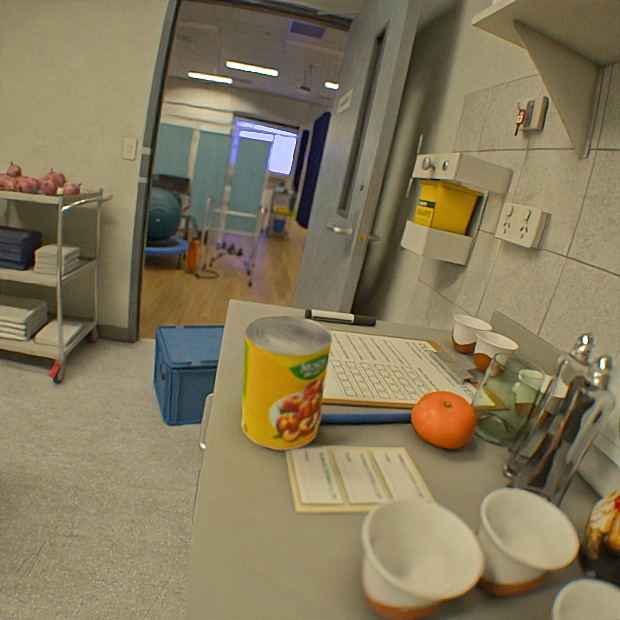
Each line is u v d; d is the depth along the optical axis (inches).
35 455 48.96
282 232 278.99
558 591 8.38
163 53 68.23
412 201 51.04
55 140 71.24
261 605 7.55
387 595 6.98
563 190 24.61
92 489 46.65
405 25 38.70
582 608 6.28
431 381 20.48
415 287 46.87
